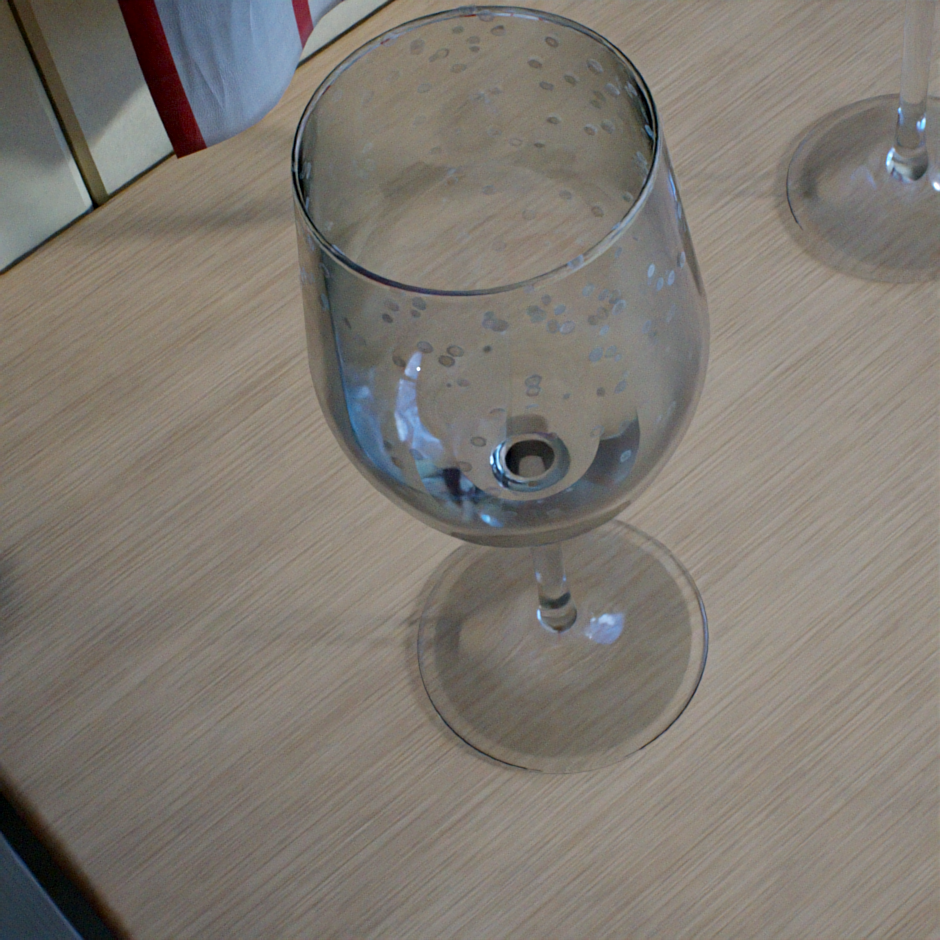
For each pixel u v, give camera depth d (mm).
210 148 641
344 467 578
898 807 511
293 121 643
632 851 513
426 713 538
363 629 552
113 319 613
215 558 568
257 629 556
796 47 634
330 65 652
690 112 626
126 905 521
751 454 565
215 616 559
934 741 518
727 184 611
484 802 524
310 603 558
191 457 585
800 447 564
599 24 648
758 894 504
